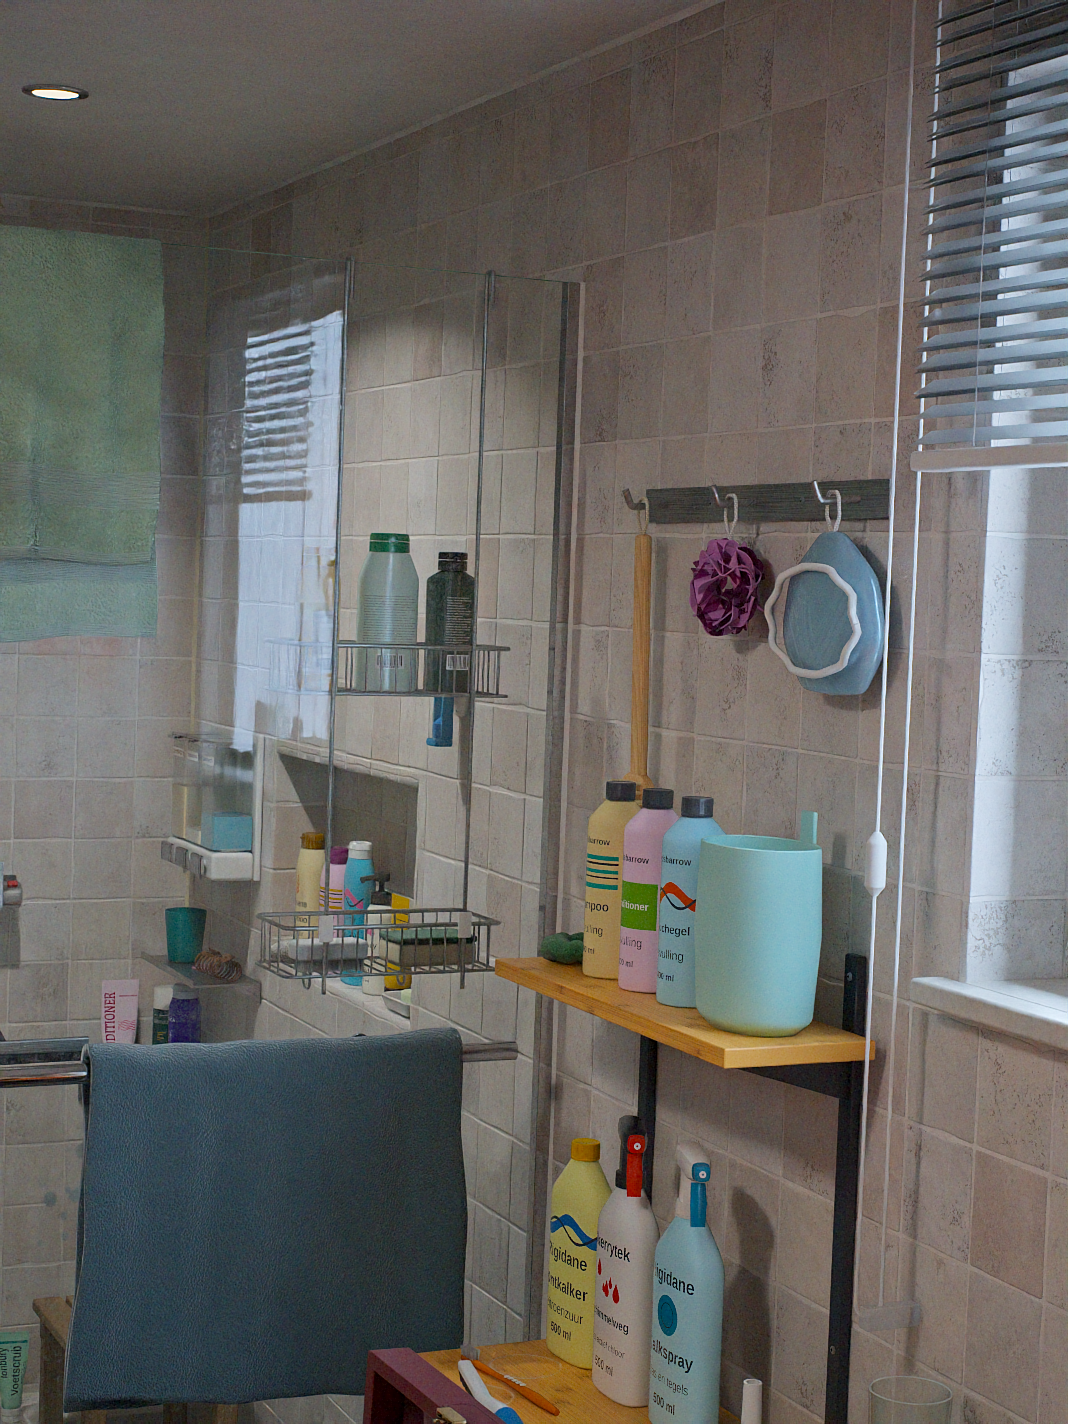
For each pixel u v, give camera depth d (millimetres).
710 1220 2446
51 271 2479
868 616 2122
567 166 2788
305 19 2628
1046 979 2075
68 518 2492
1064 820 2077
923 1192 2098
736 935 2130
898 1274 2134
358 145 3384
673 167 2547
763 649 2363
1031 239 1870
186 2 2570
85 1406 2542
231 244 3975
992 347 2021
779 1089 2324
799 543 2303
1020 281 1894
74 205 3995
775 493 2333
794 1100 2299
